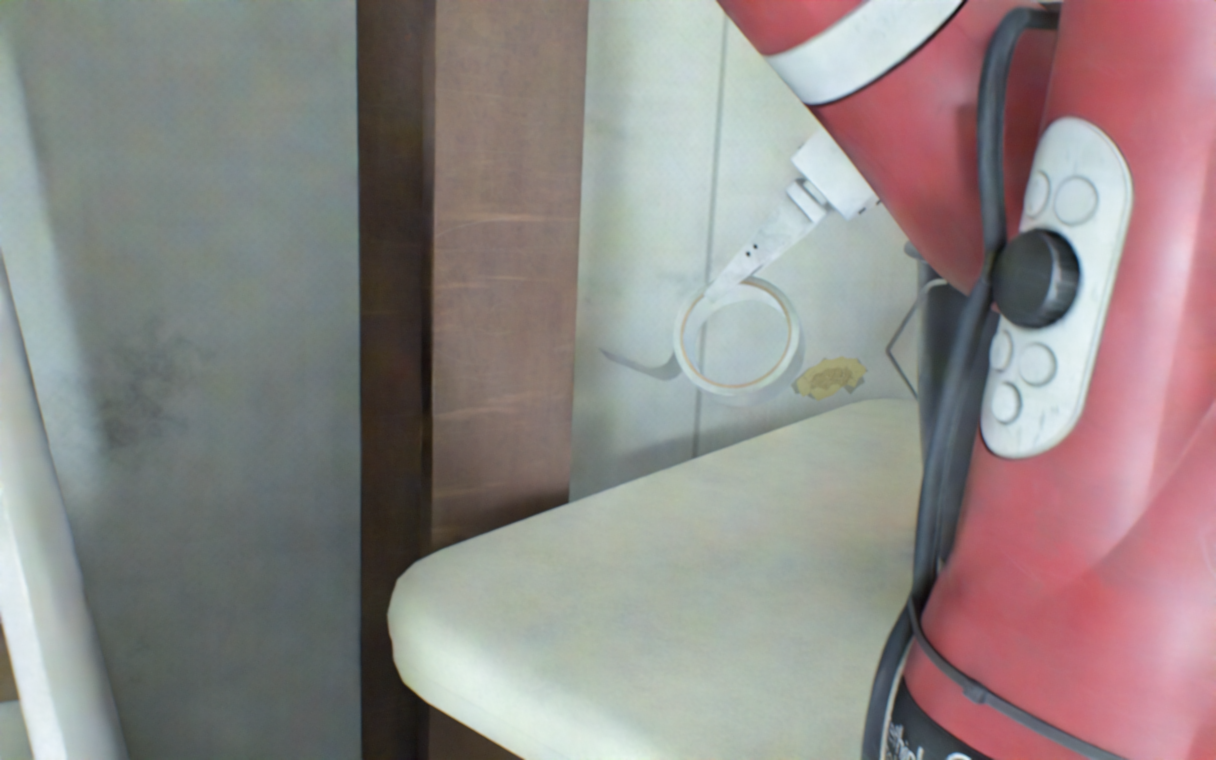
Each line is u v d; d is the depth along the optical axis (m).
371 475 1.324
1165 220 0.326
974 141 0.488
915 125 0.500
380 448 1.321
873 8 0.473
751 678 0.761
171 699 1.313
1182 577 0.331
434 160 1.013
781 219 0.769
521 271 1.076
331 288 1.282
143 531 1.248
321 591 1.369
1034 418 0.355
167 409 1.228
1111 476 0.340
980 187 0.394
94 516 1.219
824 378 1.660
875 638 0.829
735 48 1.462
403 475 1.343
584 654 0.779
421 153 1.260
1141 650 0.337
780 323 1.603
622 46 1.385
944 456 0.424
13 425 0.631
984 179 0.392
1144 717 0.337
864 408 1.453
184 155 1.174
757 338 1.591
